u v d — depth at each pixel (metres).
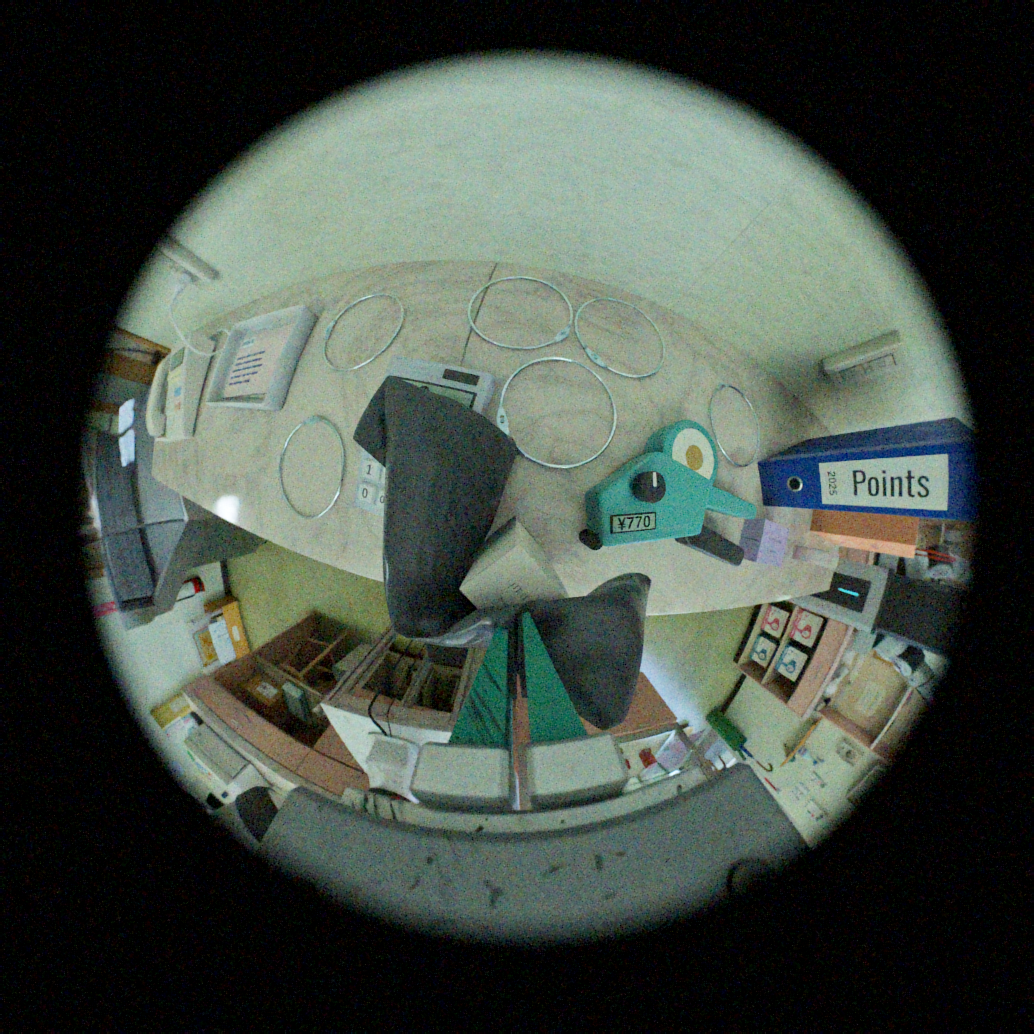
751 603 0.236
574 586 0.209
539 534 0.204
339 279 0.169
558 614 0.082
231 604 0.849
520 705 0.827
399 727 0.293
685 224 0.093
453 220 0.128
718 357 0.215
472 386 0.168
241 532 0.678
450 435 0.126
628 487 0.168
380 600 1.060
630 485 0.168
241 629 0.895
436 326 0.188
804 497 0.161
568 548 0.207
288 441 0.175
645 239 0.125
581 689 0.056
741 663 1.213
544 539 0.205
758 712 0.970
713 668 1.289
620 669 0.062
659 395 0.209
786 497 0.187
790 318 0.123
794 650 0.825
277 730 0.284
